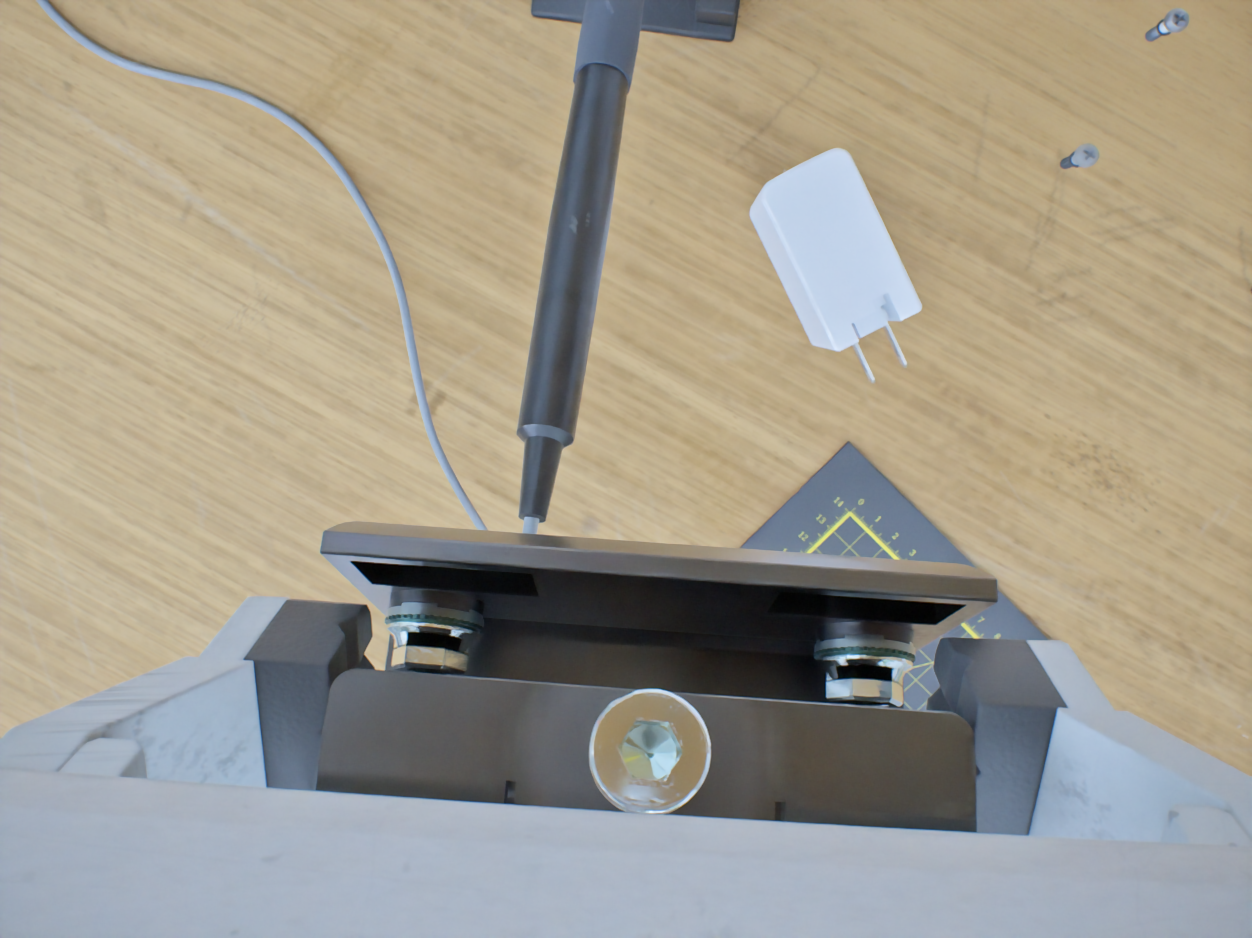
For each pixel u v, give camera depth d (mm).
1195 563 417
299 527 440
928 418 416
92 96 421
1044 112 397
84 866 70
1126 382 409
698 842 75
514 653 160
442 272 421
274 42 413
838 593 123
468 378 427
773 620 141
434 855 73
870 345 414
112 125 422
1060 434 413
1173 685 424
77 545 449
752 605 133
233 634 117
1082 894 71
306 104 416
